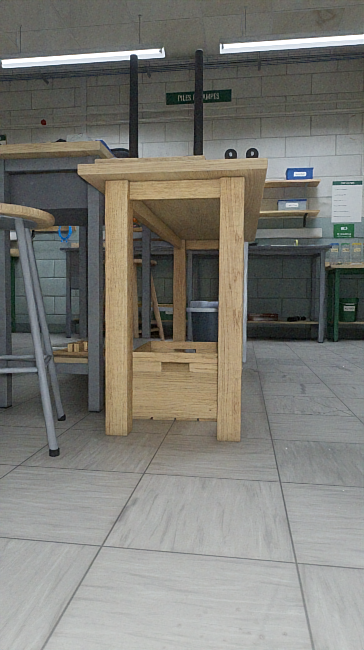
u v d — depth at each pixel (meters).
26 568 0.646
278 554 0.687
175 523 0.779
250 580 0.622
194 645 0.504
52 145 1.454
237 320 1.211
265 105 4.617
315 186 4.632
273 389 1.966
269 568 0.651
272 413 1.547
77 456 1.107
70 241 5.042
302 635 0.521
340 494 0.902
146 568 0.648
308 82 4.596
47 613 0.554
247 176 1.195
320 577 0.630
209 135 4.765
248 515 0.811
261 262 4.761
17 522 0.778
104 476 0.984
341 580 0.624
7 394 1.584
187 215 1.753
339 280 4.276
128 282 1.259
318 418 1.486
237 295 1.207
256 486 0.937
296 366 2.665
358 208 4.593
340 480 0.973
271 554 0.686
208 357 1.427
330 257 4.660
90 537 0.731
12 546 0.703
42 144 1.458
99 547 0.702
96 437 1.261
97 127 4.928
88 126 4.942
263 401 1.730
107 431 1.279
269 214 4.602
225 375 1.223
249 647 0.502
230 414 1.227
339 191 4.610
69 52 4.022
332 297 4.680
